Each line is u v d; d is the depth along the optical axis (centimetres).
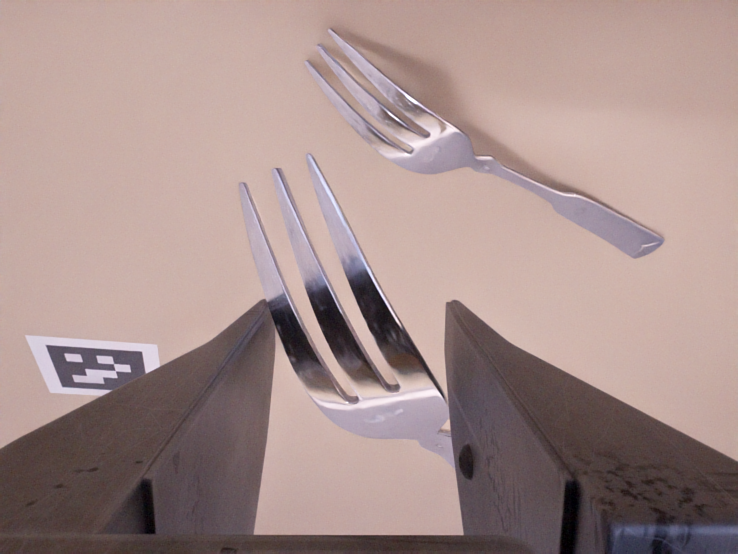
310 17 21.0
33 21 20.9
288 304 12.2
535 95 23.8
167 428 7.5
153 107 23.7
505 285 33.5
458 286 33.5
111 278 32.1
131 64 22.3
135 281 32.3
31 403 43.0
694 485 6.4
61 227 28.9
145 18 20.9
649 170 27.1
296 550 5.3
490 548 5.4
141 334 36.4
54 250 30.2
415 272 32.4
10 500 6.0
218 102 23.6
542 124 24.9
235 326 11.3
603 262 32.2
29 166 25.9
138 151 25.4
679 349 39.5
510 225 29.7
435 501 62.3
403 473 55.8
